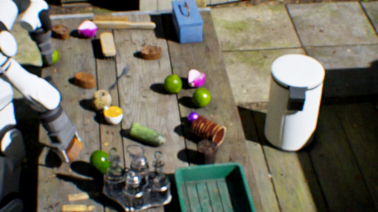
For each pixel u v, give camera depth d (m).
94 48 3.390
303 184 3.914
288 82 3.842
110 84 3.192
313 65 3.947
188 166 2.834
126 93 3.148
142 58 3.335
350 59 4.754
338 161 4.048
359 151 4.112
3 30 2.431
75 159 2.845
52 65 3.287
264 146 4.131
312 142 4.151
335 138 4.187
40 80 2.545
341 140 4.175
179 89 3.128
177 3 3.489
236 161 2.852
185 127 2.993
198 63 3.313
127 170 2.806
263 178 3.943
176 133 2.966
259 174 3.965
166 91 3.162
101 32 3.483
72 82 3.198
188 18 3.395
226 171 2.770
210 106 3.094
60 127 2.663
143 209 2.629
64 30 3.432
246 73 4.623
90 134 2.953
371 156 4.083
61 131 2.686
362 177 3.967
